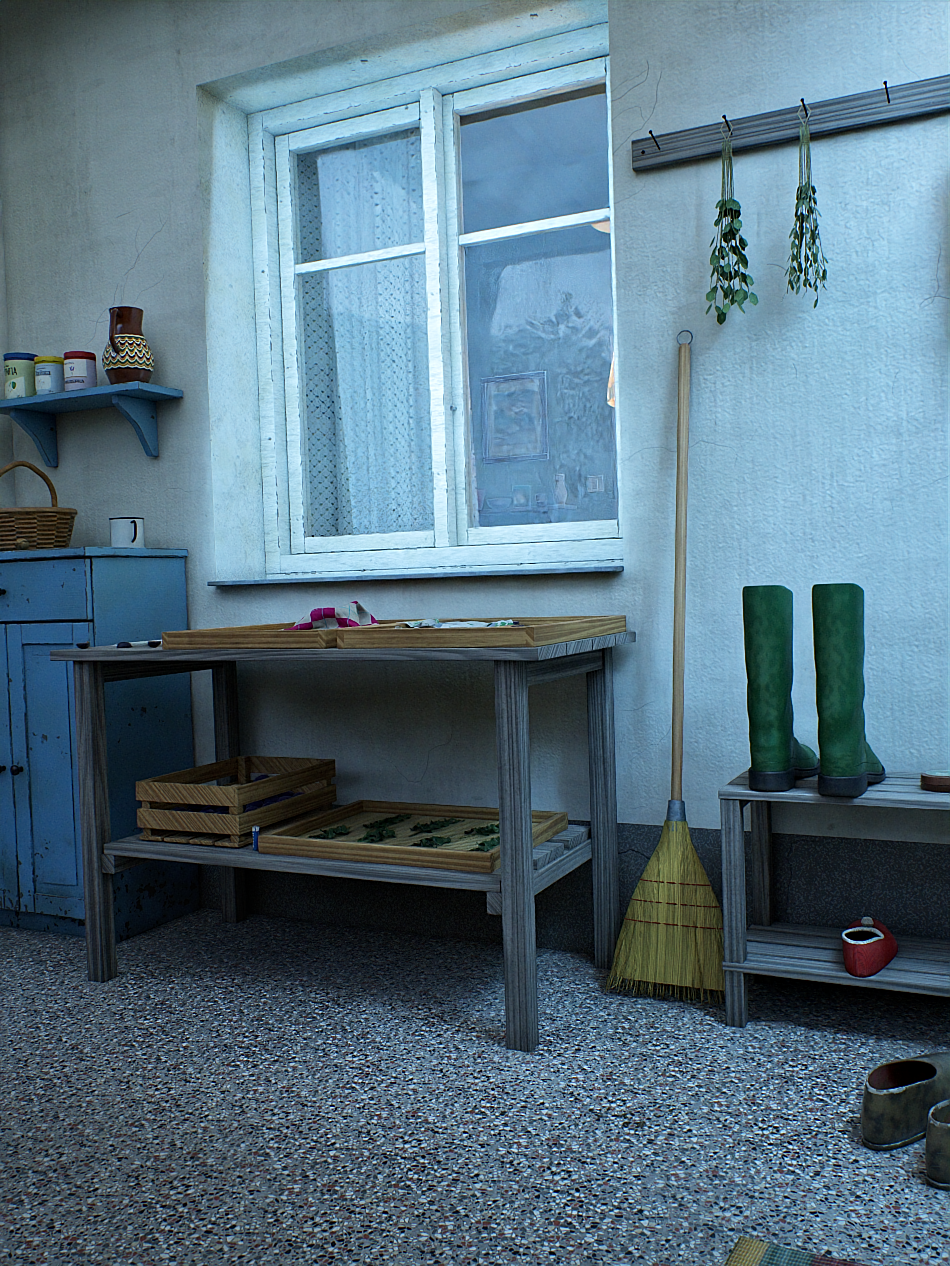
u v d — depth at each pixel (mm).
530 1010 2037
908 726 2237
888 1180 1566
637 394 2442
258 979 2461
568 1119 1775
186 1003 2332
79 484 3148
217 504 2966
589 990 2329
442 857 2150
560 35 2696
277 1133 1761
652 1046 2040
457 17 2604
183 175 2939
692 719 2426
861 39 2211
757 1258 1390
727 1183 1573
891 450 2225
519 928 2027
